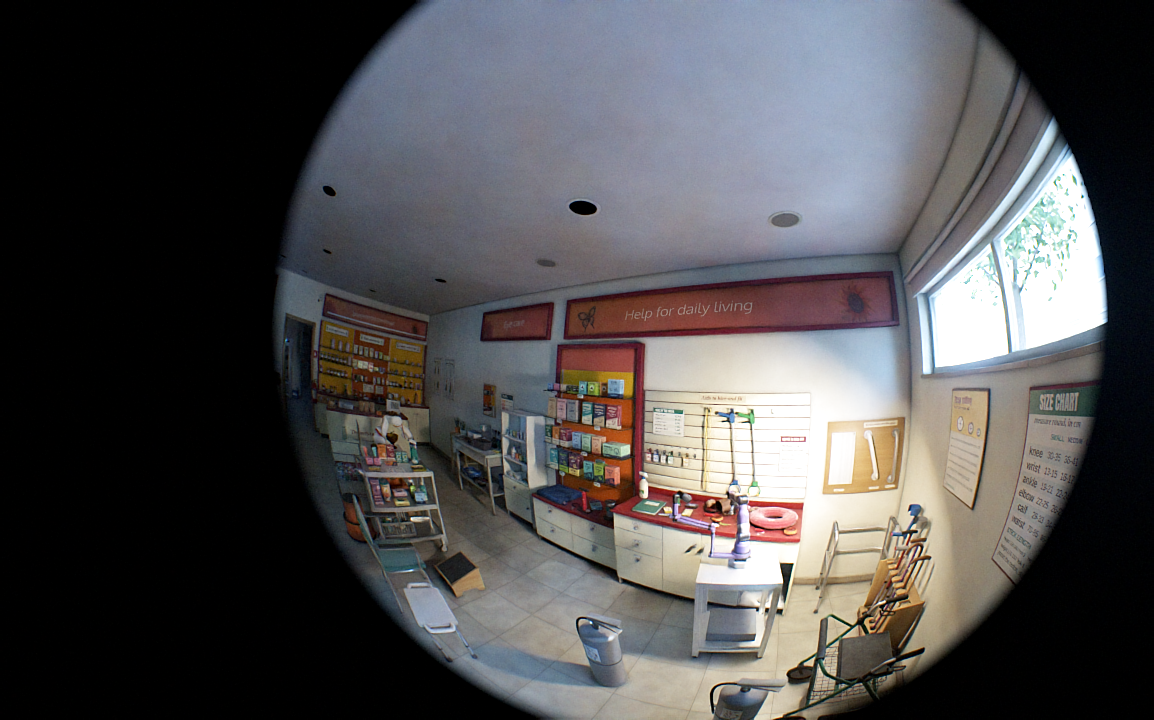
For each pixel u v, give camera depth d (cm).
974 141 65.5
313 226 88.1
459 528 212.4
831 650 89.8
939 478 119.5
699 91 94.7
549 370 336.5
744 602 164.5
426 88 58.3
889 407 202.2
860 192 148.9
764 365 248.3
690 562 184.2
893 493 183.8
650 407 277.0
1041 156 26.9
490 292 366.7
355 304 322.6
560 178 147.8
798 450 221.7
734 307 265.1
